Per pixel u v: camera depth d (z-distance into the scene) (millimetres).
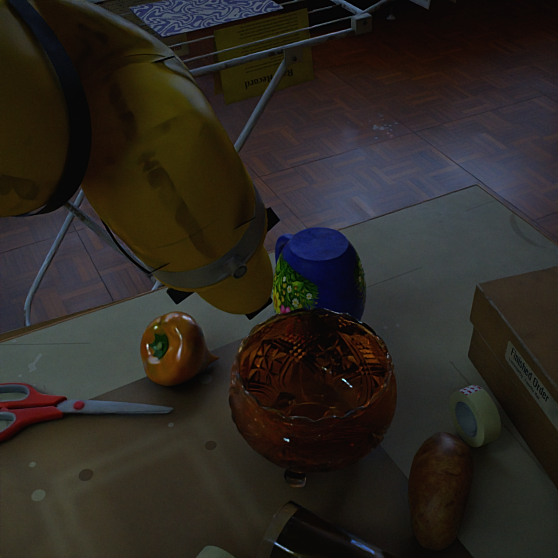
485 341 761
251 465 715
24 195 307
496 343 739
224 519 671
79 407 761
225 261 409
